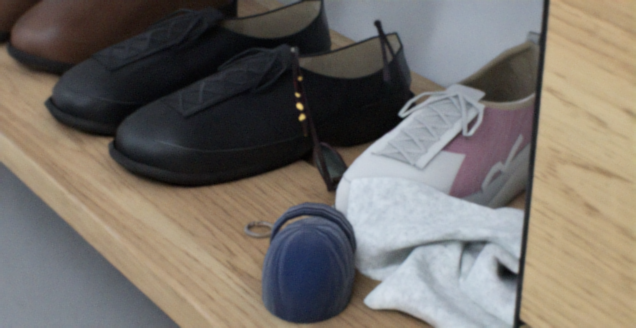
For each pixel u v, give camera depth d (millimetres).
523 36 1384
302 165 1270
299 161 1277
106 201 1195
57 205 1233
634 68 645
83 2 1448
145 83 1316
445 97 1165
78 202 1194
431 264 1063
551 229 716
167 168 1211
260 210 1188
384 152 1118
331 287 1021
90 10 1446
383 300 1037
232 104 1236
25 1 1521
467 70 1467
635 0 636
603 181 677
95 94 1300
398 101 1326
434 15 1494
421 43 1523
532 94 1276
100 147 1293
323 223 1046
